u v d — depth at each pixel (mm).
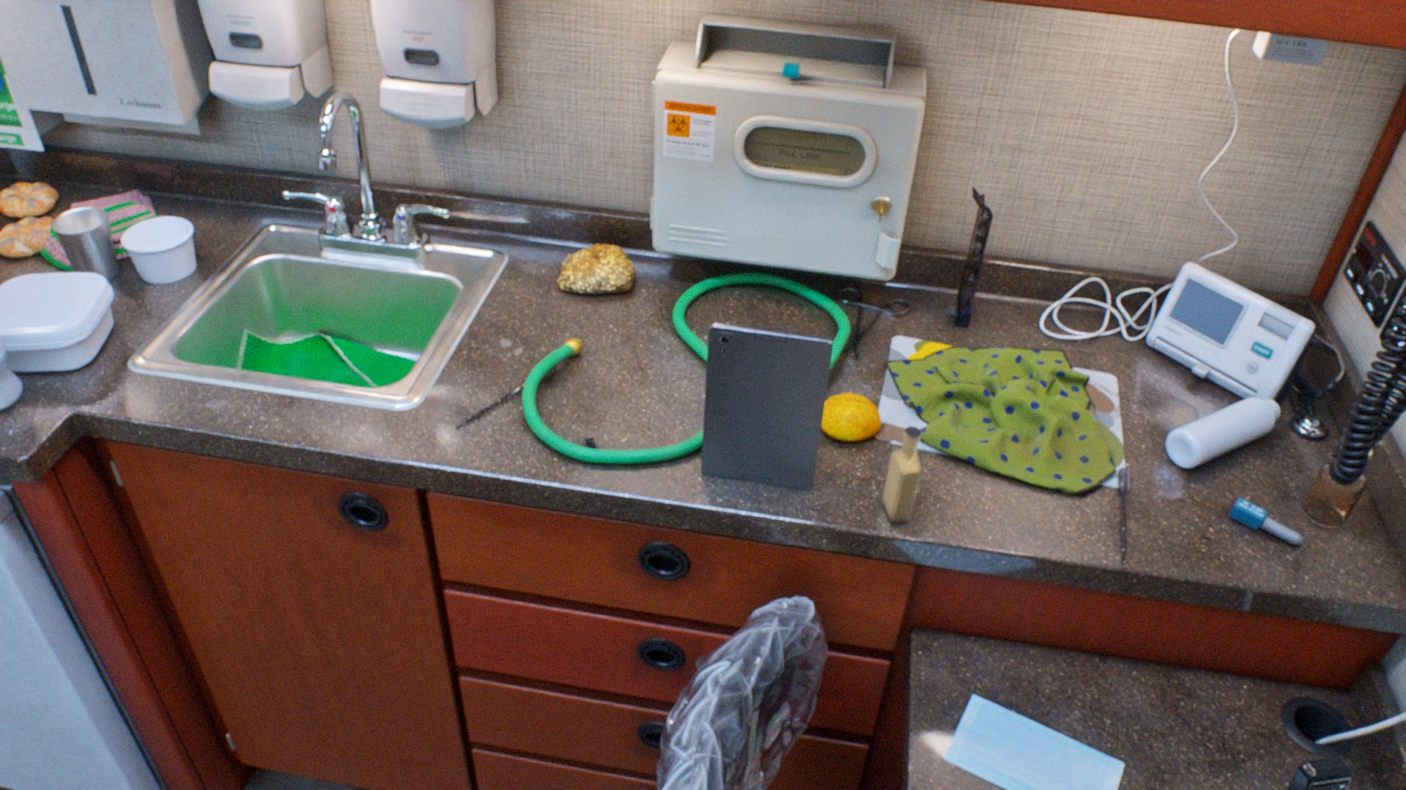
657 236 1448
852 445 1261
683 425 1276
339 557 1348
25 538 1323
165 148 1639
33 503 1277
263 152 1614
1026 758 1128
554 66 1450
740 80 1300
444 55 1357
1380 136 1316
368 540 1316
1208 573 1119
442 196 1586
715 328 1081
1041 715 1177
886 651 1309
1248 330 1338
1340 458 1080
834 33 1301
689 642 1333
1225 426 1243
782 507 1173
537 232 1598
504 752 1583
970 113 1392
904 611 1234
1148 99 1340
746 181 1374
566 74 1454
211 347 1439
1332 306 1427
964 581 1214
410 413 1272
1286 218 1405
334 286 1551
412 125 1542
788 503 1178
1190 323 1391
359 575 1364
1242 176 1380
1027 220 1473
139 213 1579
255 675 1558
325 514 1300
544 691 1459
